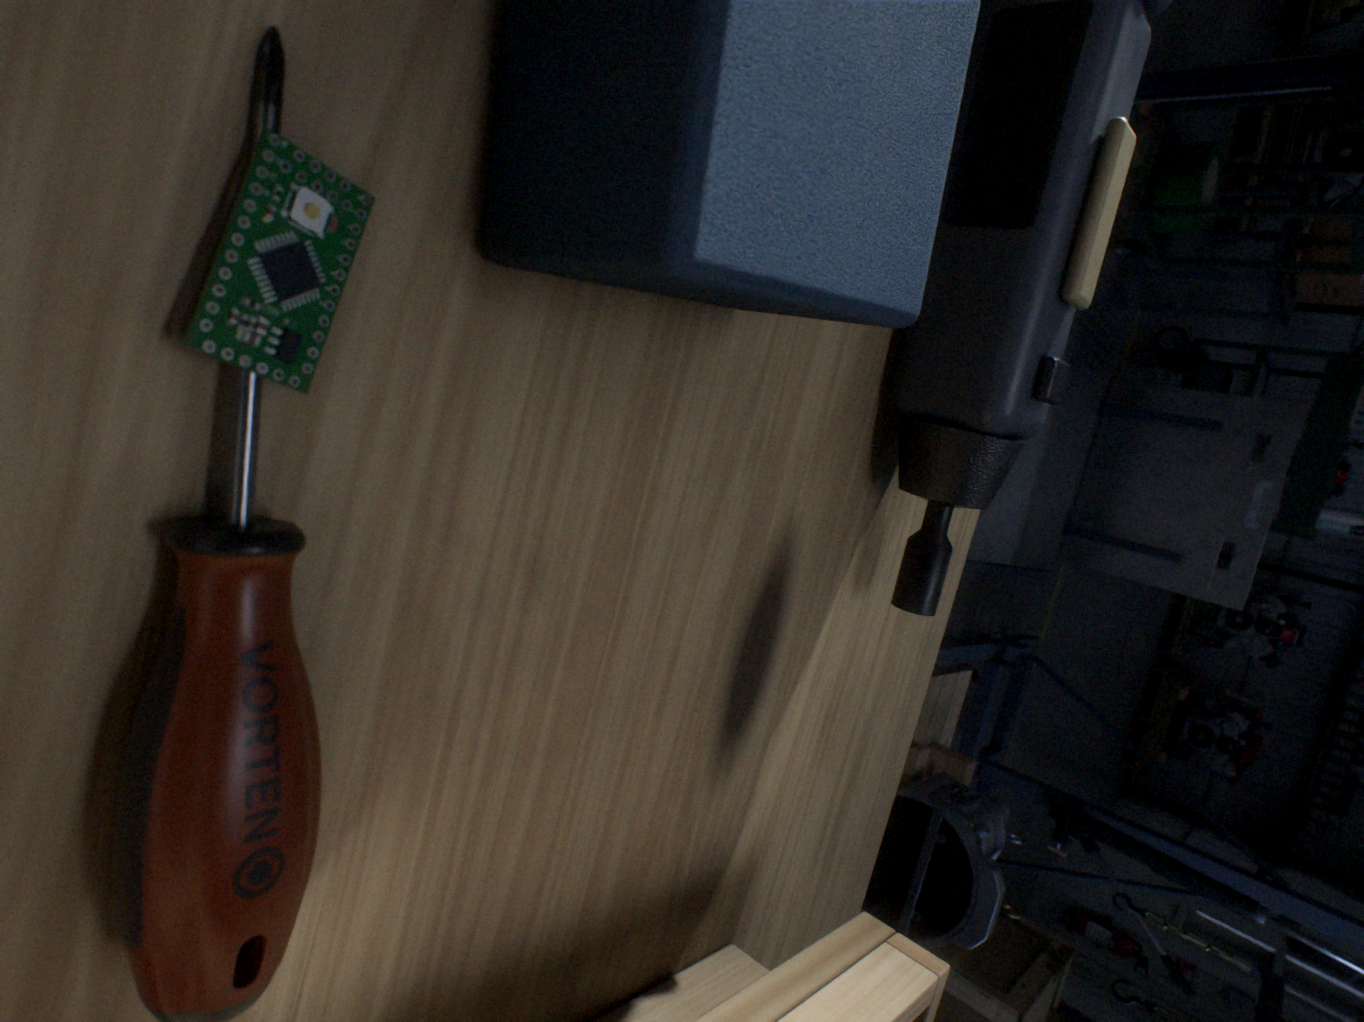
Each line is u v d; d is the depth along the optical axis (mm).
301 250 115
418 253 137
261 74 111
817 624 277
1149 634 6547
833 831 332
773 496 237
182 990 113
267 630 115
